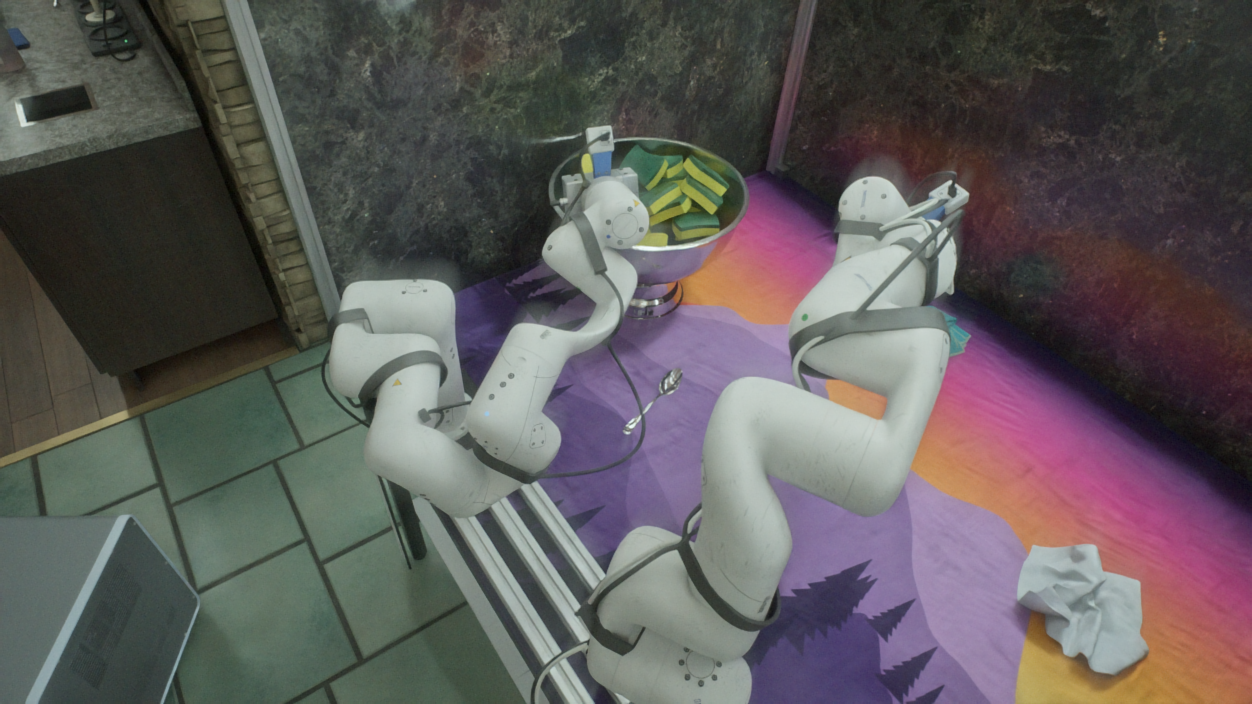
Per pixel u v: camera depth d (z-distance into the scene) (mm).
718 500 648
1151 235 1324
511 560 1210
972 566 1219
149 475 2337
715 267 1745
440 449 943
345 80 1233
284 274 2514
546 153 1571
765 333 1593
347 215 1389
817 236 1838
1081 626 1138
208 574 2109
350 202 1376
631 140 1618
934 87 1561
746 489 641
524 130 1502
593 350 1547
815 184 1953
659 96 1656
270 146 1219
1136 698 1078
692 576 687
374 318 1129
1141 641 1116
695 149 1599
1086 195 1390
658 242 1504
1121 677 1098
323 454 2406
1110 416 1450
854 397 1471
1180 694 1083
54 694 1472
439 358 1092
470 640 1993
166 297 2420
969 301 1679
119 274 2290
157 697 1829
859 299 690
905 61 1593
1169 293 1337
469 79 1362
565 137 1574
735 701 738
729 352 1551
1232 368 1300
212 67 2020
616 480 1322
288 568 2127
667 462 1352
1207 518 1293
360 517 2247
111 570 1649
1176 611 1172
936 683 1087
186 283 2429
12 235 2063
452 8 1263
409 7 1220
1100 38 1269
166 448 2410
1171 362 1382
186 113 2112
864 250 910
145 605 1778
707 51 1657
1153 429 1430
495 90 1408
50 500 2266
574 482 1318
